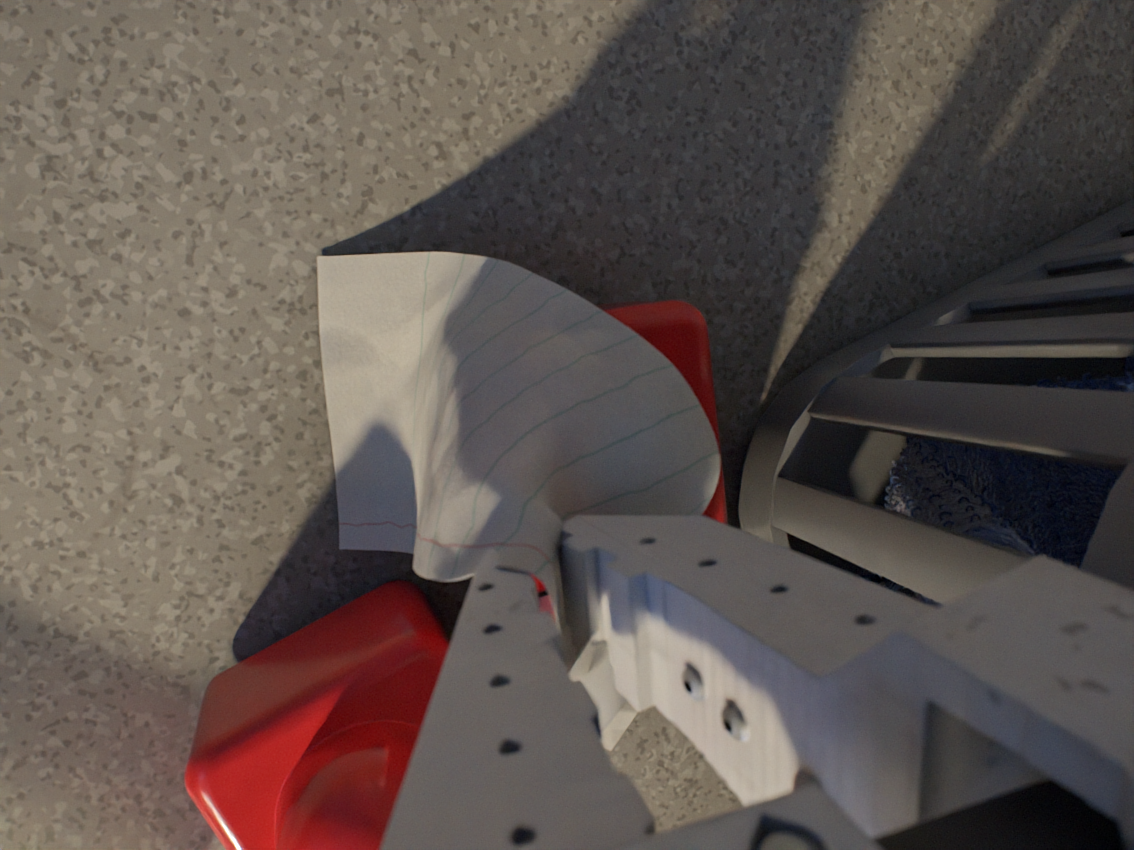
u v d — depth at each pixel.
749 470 0.191
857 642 0.078
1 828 0.167
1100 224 0.204
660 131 0.185
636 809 0.063
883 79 0.198
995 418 0.126
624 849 0.051
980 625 0.062
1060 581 0.067
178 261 0.162
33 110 0.152
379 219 0.171
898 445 0.209
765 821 0.053
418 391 0.163
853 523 0.148
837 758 0.074
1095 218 0.213
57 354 0.158
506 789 0.066
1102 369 0.223
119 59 0.154
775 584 0.090
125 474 0.164
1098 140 0.218
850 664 0.069
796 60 0.192
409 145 0.171
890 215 0.204
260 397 0.169
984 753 0.068
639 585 0.098
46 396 0.158
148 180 0.158
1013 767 0.072
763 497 0.184
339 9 0.164
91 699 0.168
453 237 0.175
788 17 0.190
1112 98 0.217
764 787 0.086
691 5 0.183
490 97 0.174
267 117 0.163
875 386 0.163
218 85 0.159
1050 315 0.216
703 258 0.192
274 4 0.160
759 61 0.189
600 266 0.185
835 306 0.203
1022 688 0.056
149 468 0.165
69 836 0.170
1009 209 0.213
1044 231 0.217
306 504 0.174
